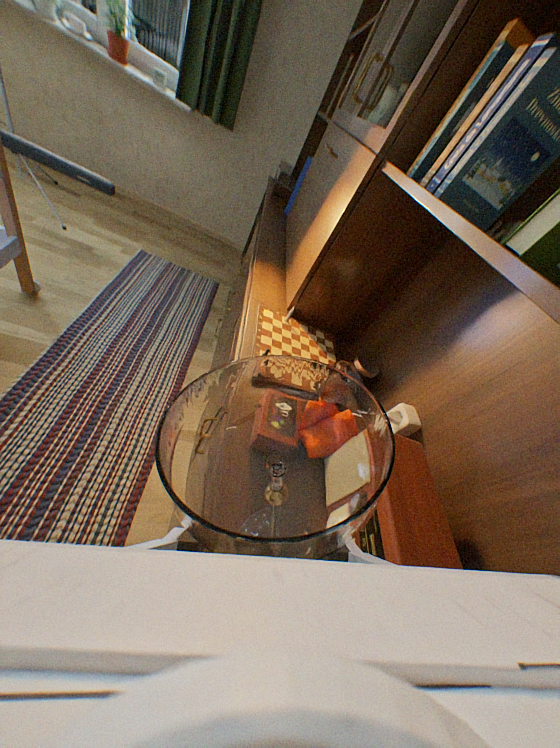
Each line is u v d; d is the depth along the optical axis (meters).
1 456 0.927
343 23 1.688
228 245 2.683
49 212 1.788
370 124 0.713
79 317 1.401
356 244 0.757
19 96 1.900
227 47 1.611
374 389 0.847
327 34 1.719
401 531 0.377
